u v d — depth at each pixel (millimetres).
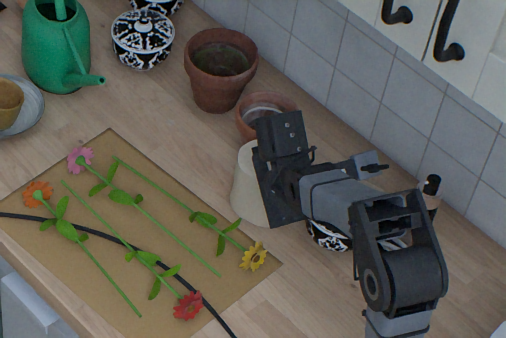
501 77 1336
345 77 2060
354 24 1977
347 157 2075
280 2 2095
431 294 1435
